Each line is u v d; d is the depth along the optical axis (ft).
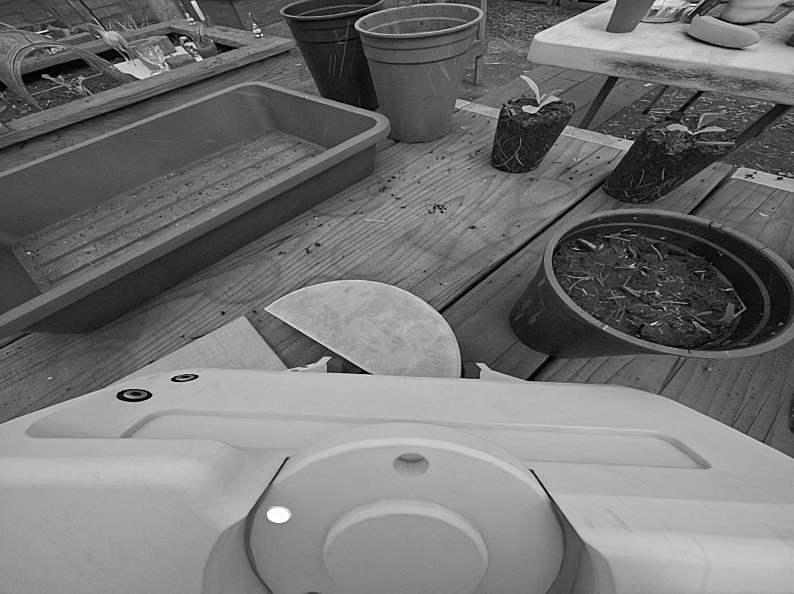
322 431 0.232
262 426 0.236
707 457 0.203
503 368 0.544
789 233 0.666
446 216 0.789
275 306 0.558
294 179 0.671
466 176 0.881
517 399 0.296
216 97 0.965
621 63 1.791
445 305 0.645
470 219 0.775
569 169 0.860
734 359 0.520
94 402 0.235
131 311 0.692
